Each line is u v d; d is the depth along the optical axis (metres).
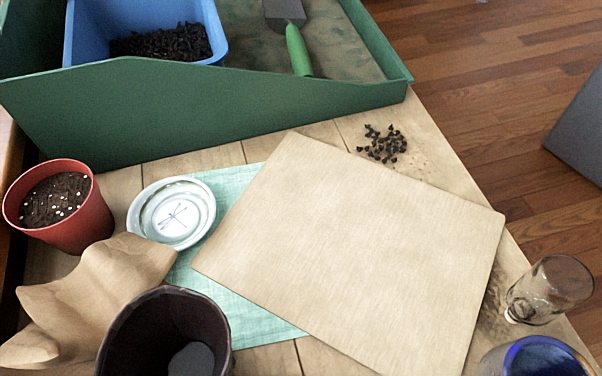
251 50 0.613
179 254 0.418
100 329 0.352
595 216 1.346
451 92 1.714
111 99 0.406
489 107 1.657
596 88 1.245
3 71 0.388
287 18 0.615
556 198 1.391
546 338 0.294
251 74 0.432
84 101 0.399
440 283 0.390
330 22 0.651
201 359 0.339
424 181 0.468
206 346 0.344
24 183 0.391
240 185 0.468
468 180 0.467
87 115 0.413
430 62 1.834
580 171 1.429
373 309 0.376
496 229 0.424
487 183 1.434
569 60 1.821
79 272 0.375
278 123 0.505
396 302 0.380
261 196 0.454
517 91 1.709
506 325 0.371
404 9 2.091
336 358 0.357
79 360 0.315
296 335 0.368
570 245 1.286
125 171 0.486
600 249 1.277
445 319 0.370
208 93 0.436
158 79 0.404
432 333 0.364
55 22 0.556
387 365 0.349
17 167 0.414
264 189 0.459
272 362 0.356
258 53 0.608
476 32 1.960
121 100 0.411
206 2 0.503
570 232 1.313
